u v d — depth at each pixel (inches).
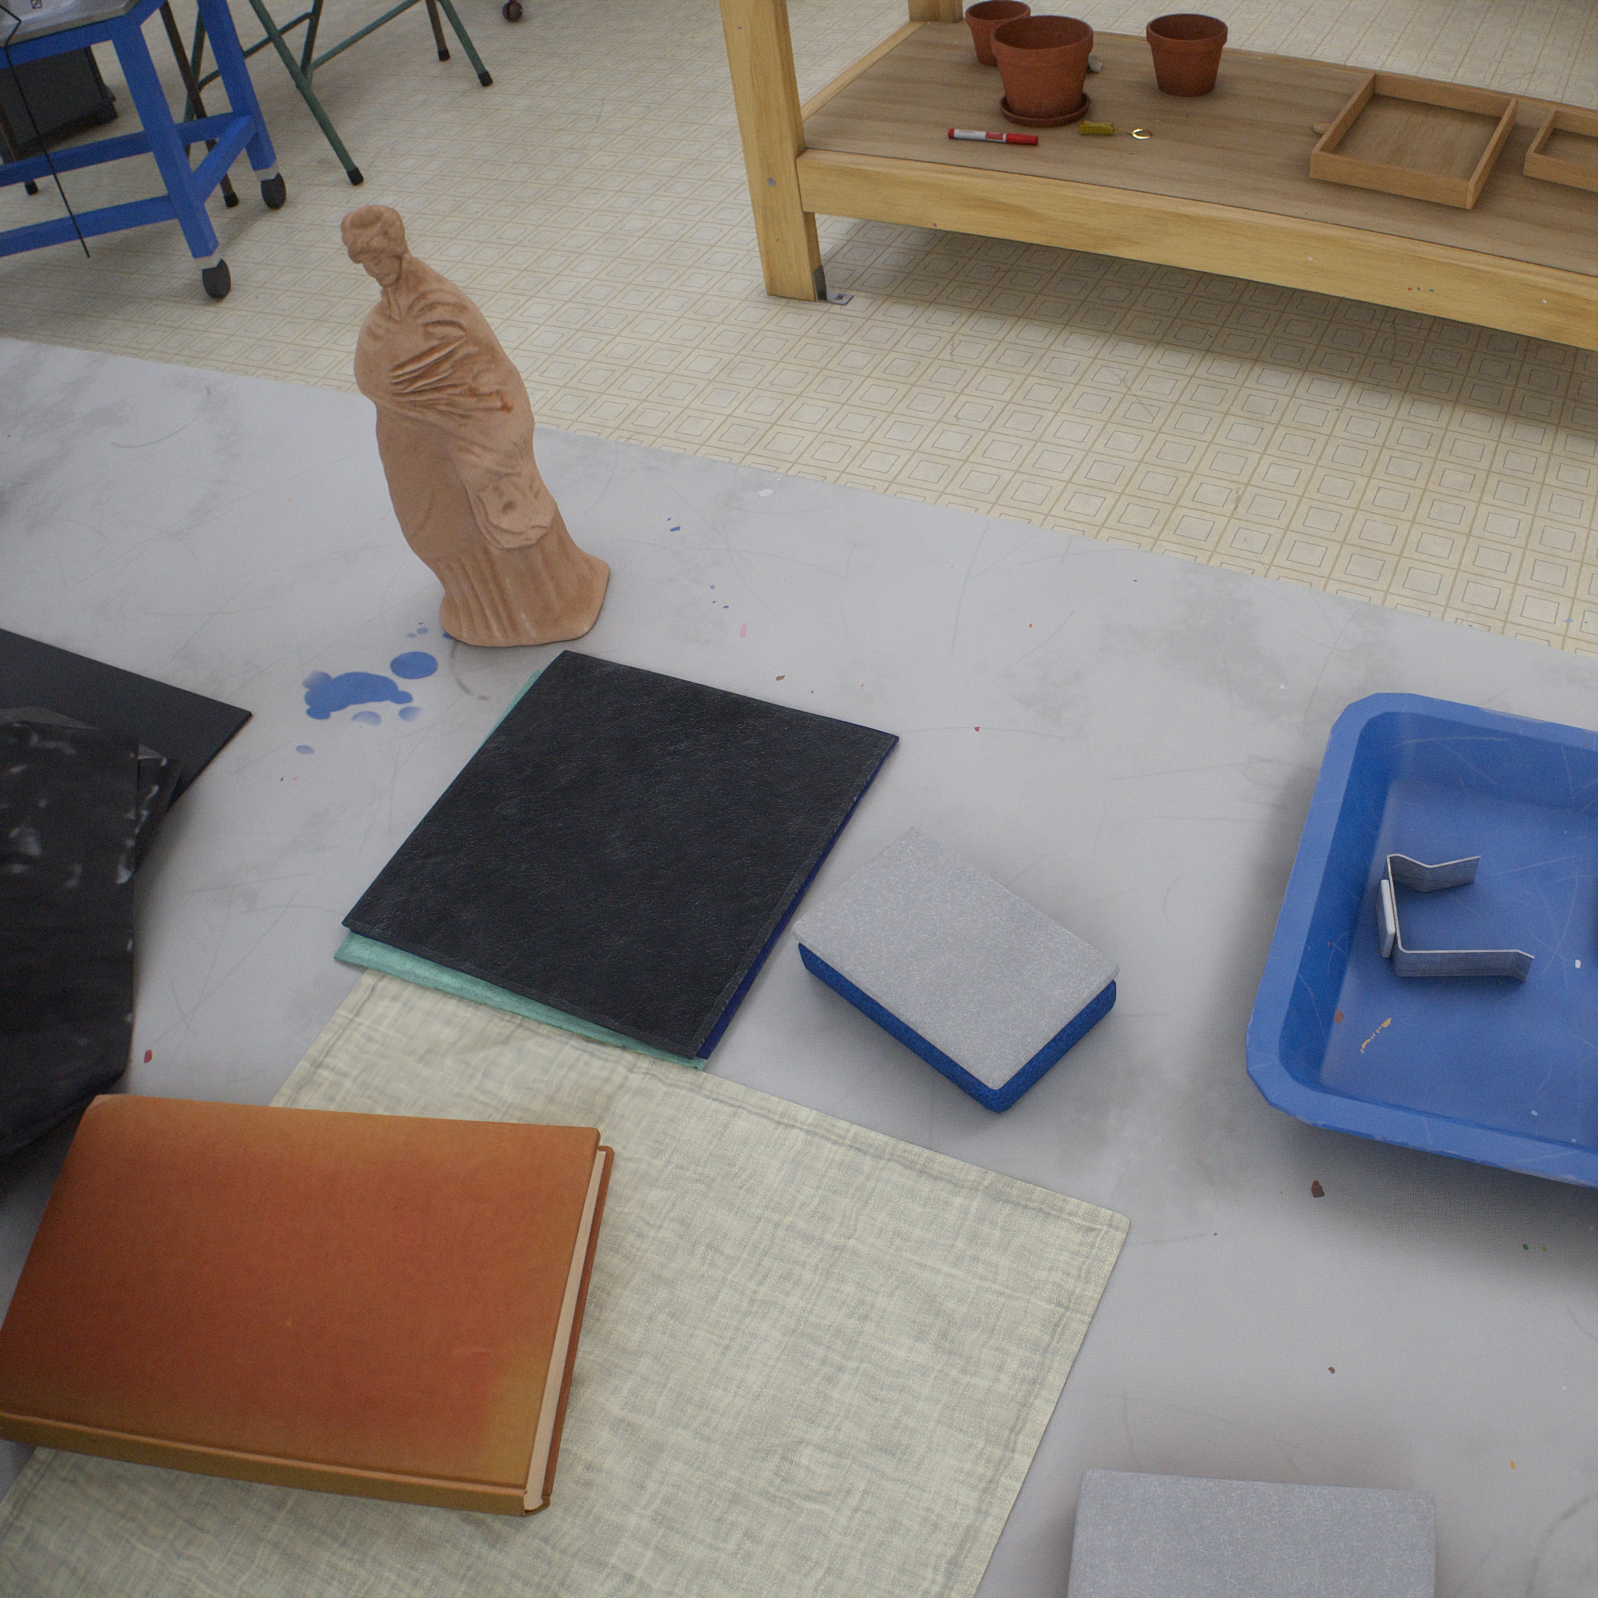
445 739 28.11
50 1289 19.62
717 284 94.16
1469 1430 19.42
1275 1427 19.58
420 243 100.79
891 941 23.46
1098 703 28.22
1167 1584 17.22
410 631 30.15
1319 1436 19.47
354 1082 23.20
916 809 26.68
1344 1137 22.38
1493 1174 21.88
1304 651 28.99
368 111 118.19
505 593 28.81
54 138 123.37
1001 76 85.27
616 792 26.78
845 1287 20.99
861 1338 20.49
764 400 85.25
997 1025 22.44
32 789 24.62
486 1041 23.70
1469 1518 18.65
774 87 81.39
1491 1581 18.09
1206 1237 21.41
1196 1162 22.19
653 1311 20.75
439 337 24.76
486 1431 18.55
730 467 33.24
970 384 85.54
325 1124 21.54
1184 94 88.46
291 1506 18.74
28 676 29.69
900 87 90.73
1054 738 27.68
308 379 89.84
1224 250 79.71
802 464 81.12
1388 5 124.21
